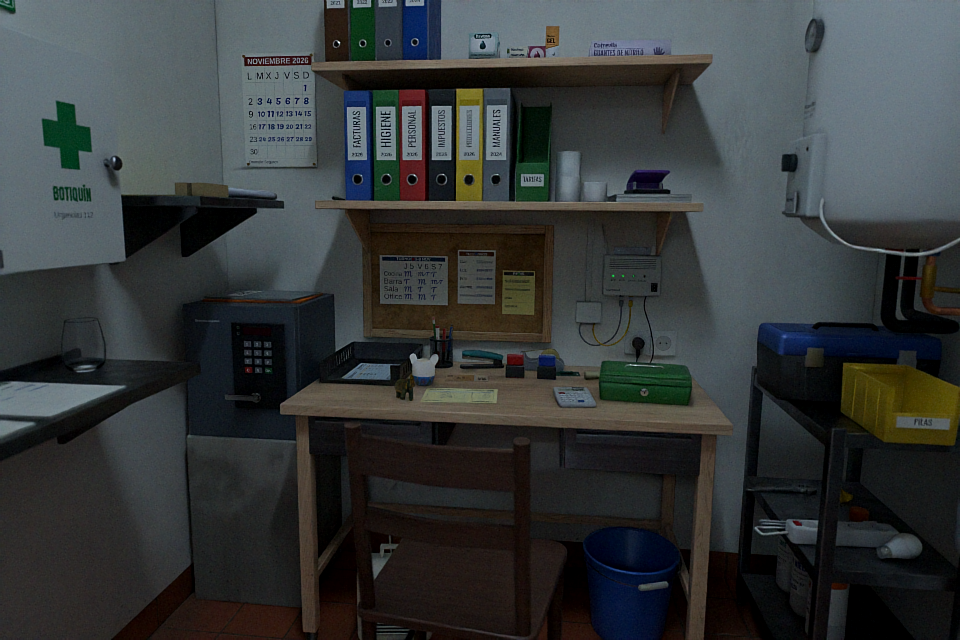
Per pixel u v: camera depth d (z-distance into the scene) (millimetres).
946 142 1258
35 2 1480
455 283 2256
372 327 2316
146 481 1932
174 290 2047
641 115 2118
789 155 1508
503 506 2372
